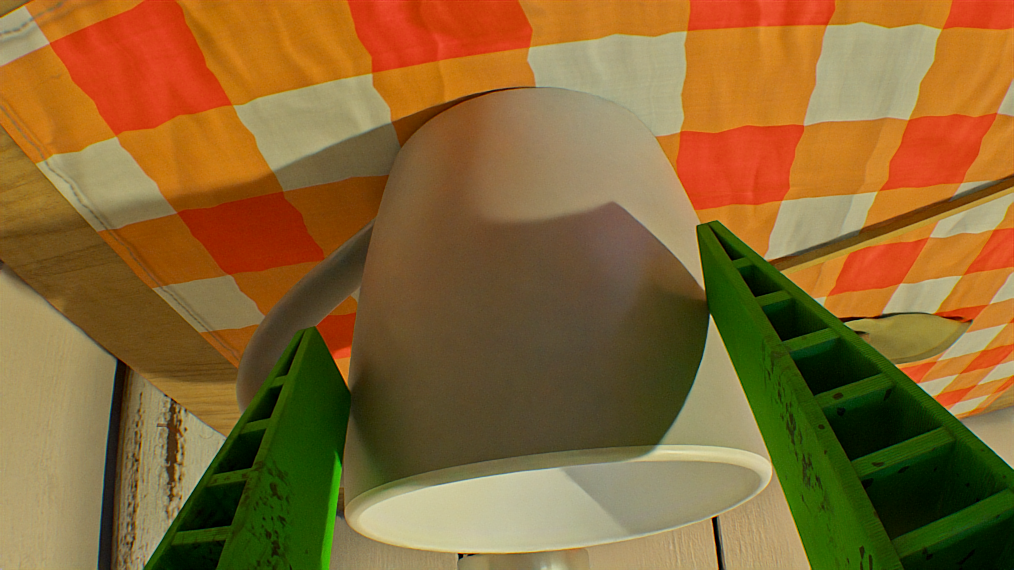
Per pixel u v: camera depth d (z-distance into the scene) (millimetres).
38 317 371
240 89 141
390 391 117
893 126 162
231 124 150
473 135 139
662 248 124
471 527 169
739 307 94
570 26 134
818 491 69
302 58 136
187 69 133
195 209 175
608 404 104
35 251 184
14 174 153
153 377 269
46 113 136
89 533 384
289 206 178
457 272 120
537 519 175
